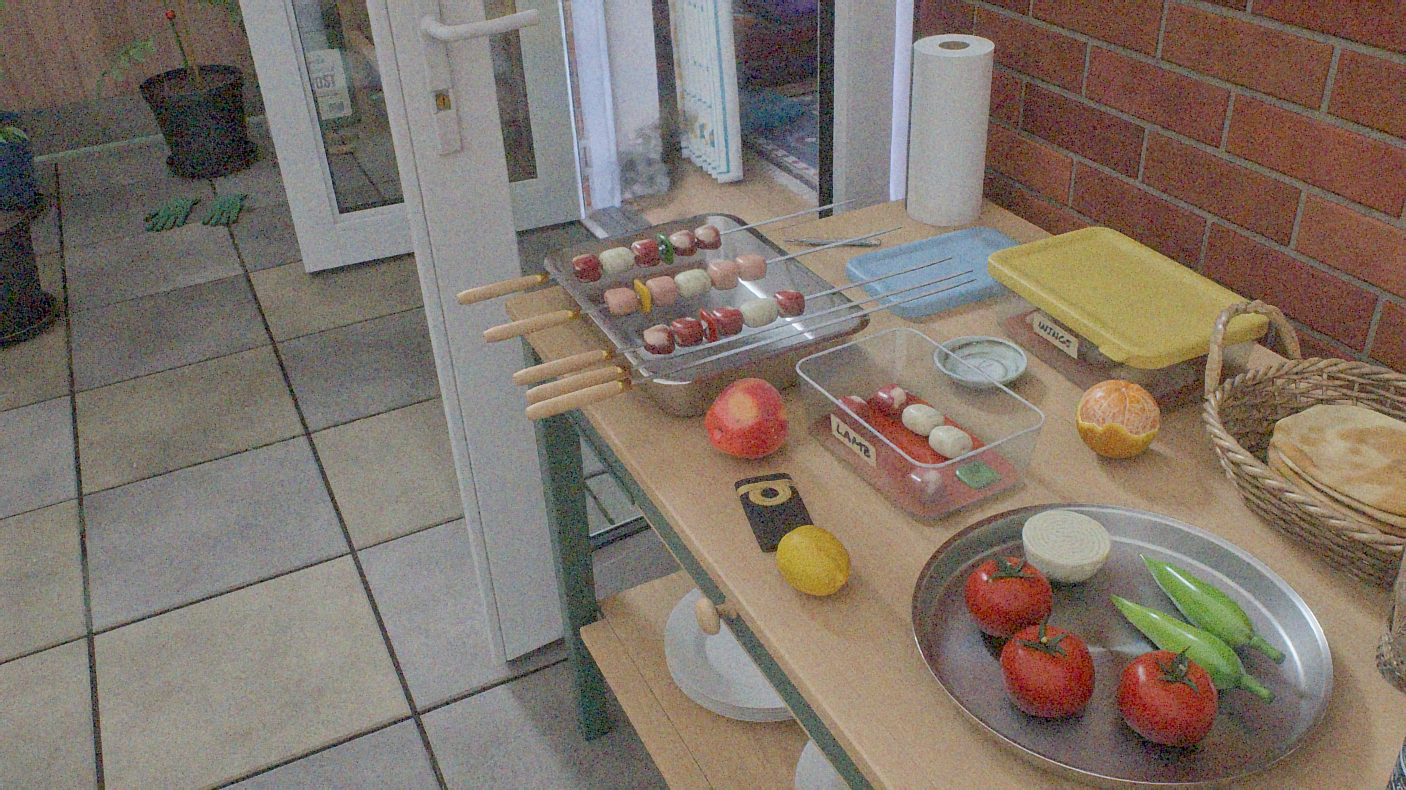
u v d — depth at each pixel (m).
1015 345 1.268
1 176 3.580
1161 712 0.807
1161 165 1.413
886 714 0.875
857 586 0.994
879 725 0.866
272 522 2.340
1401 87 1.118
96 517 2.381
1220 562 0.978
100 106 4.262
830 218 1.628
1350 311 1.234
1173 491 1.081
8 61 4.085
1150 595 0.965
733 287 1.360
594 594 1.690
